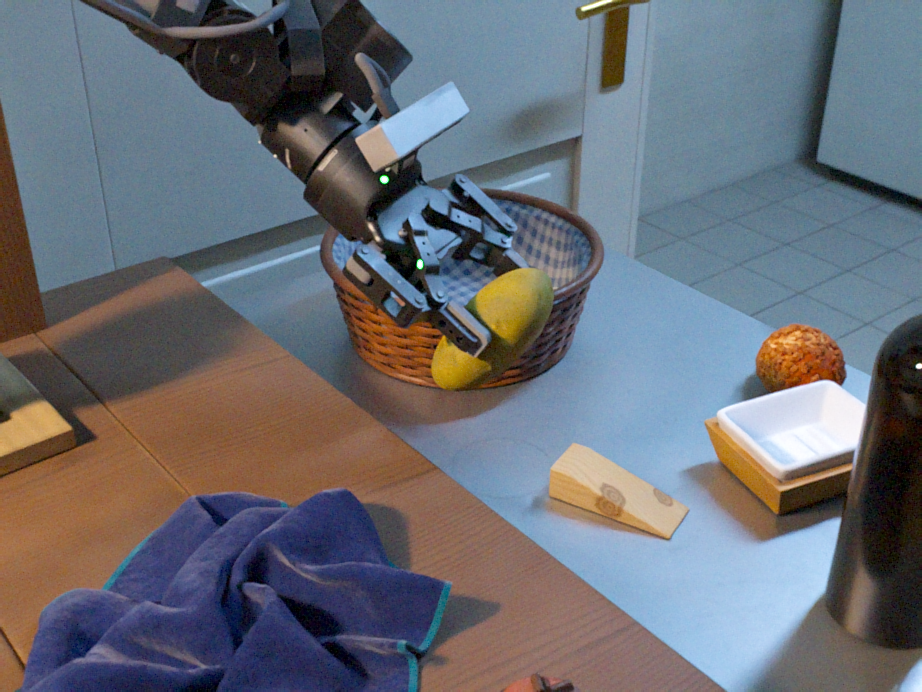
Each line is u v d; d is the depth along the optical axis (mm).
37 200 1144
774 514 885
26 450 791
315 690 616
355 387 1032
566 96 1544
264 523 696
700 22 3241
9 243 907
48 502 765
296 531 682
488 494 904
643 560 839
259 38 750
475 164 1491
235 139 1256
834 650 765
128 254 1232
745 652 763
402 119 749
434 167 1450
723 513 885
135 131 1179
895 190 3548
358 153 787
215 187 1265
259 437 828
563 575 707
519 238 1167
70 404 863
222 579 659
